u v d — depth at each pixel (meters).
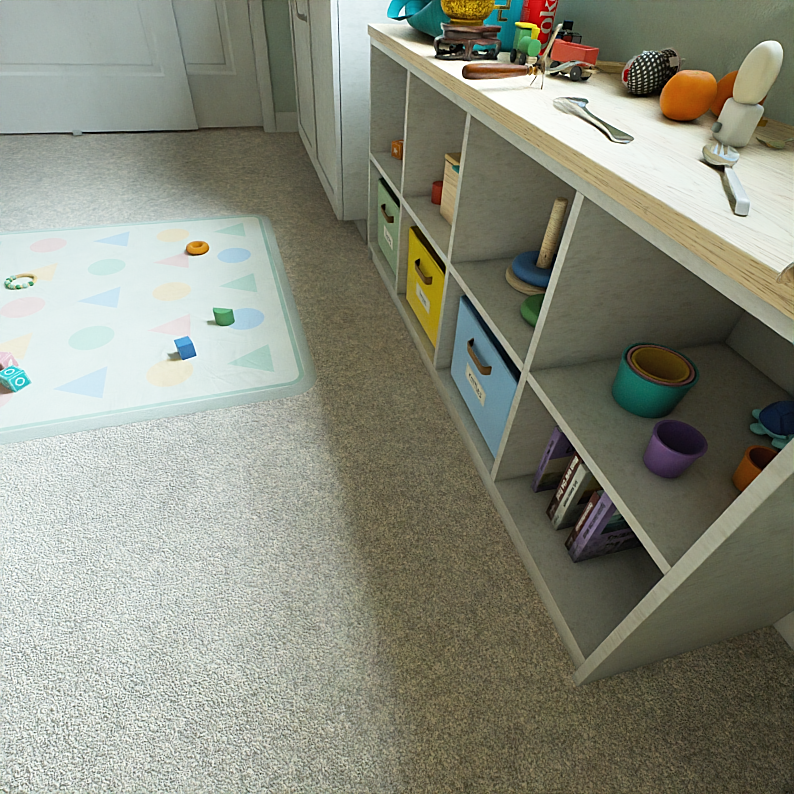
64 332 1.239
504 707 0.685
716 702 0.703
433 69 0.850
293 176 2.133
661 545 0.505
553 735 0.663
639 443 0.610
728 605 0.601
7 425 1.005
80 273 1.448
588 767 0.639
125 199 1.868
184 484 0.931
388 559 0.839
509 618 0.776
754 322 0.729
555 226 0.809
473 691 0.698
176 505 0.896
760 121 0.548
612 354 0.727
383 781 0.618
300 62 1.935
